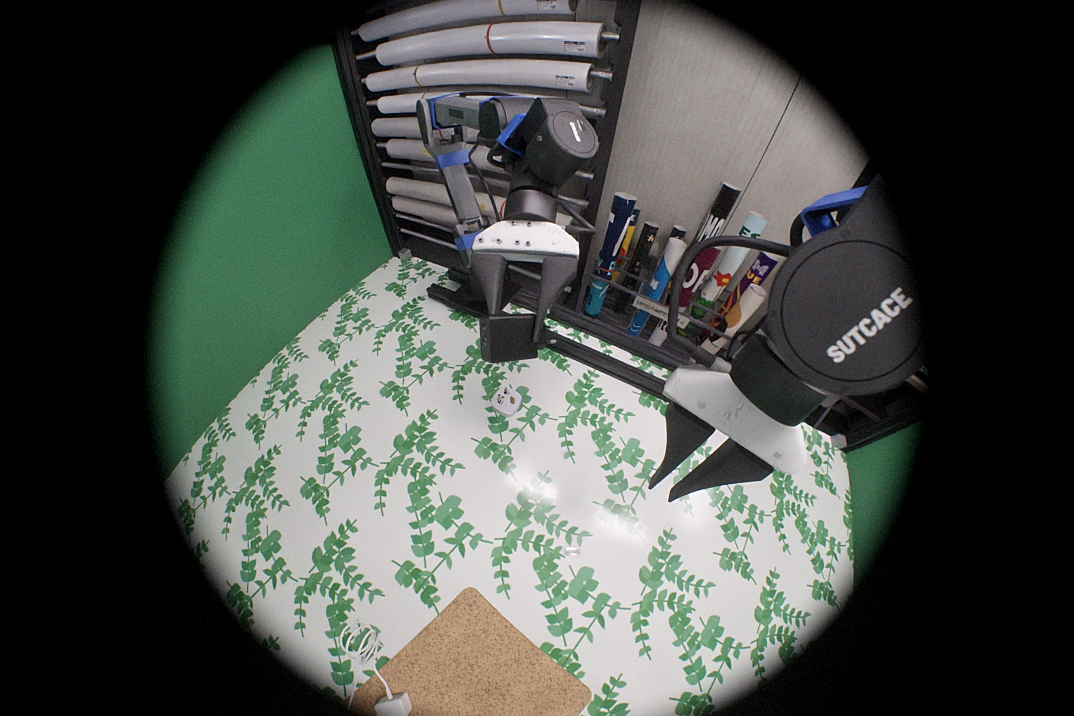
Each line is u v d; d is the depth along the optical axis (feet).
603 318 5.397
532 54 3.220
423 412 1.594
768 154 2.803
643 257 4.338
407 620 0.951
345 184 1.689
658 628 0.984
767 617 0.960
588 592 1.093
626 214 3.487
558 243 0.880
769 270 3.264
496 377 1.778
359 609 0.942
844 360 0.210
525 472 1.435
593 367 1.852
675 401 0.614
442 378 1.744
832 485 1.393
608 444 1.558
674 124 3.215
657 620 1.007
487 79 3.115
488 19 2.925
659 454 1.533
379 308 2.085
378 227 2.186
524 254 0.929
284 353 1.756
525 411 1.651
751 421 0.489
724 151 3.128
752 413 0.483
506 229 0.899
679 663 0.874
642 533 1.267
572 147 0.684
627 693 0.804
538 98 0.630
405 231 7.074
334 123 1.348
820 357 0.231
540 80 2.875
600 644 0.947
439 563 1.128
